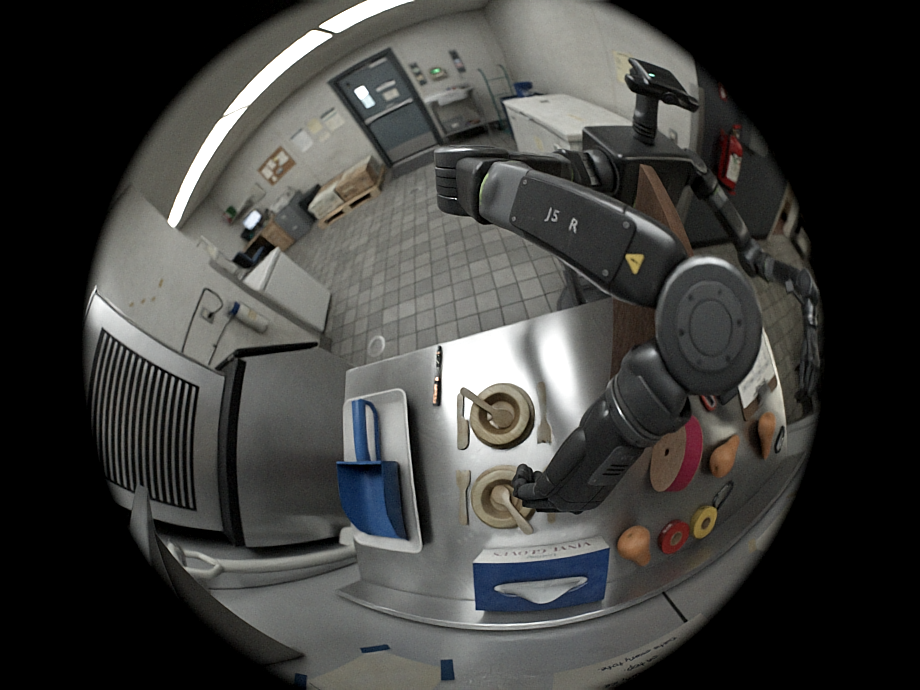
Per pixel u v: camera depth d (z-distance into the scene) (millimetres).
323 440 841
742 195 480
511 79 2041
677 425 92
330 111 2184
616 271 111
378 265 2263
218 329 997
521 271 1642
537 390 463
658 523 256
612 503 323
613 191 391
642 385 105
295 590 273
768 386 185
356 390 634
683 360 80
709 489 221
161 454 227
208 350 904
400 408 560
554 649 116
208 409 463
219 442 462
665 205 152
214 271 971
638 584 180
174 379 351
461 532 403
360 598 302
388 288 2064
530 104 1210
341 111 2255
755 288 748
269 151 2378
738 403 247
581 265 132
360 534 448
